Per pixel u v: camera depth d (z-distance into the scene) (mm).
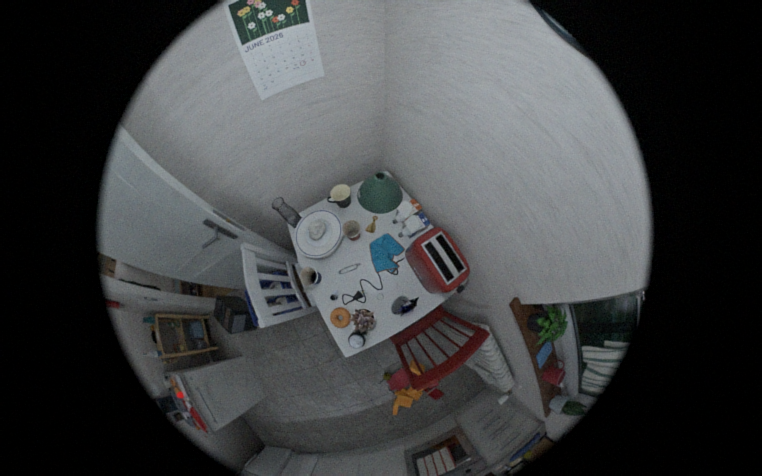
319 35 172
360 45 251
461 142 347
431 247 519
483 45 92
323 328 1162
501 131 218
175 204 209
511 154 228
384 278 637
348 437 588
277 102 320
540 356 222
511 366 416
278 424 558
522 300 337
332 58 268
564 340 170
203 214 331
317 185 791
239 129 307
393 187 712
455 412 670
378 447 489
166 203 174
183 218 266
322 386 906
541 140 141
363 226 736
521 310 332
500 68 111
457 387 837
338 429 645
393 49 265
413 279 631
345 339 534
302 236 685
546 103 84
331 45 221
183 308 663
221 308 852
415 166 633
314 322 1183
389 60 319
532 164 189
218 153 310
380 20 164
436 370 392
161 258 243
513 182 260
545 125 114
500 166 275
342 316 546
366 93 454
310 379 931
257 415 556
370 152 783
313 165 661
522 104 131
